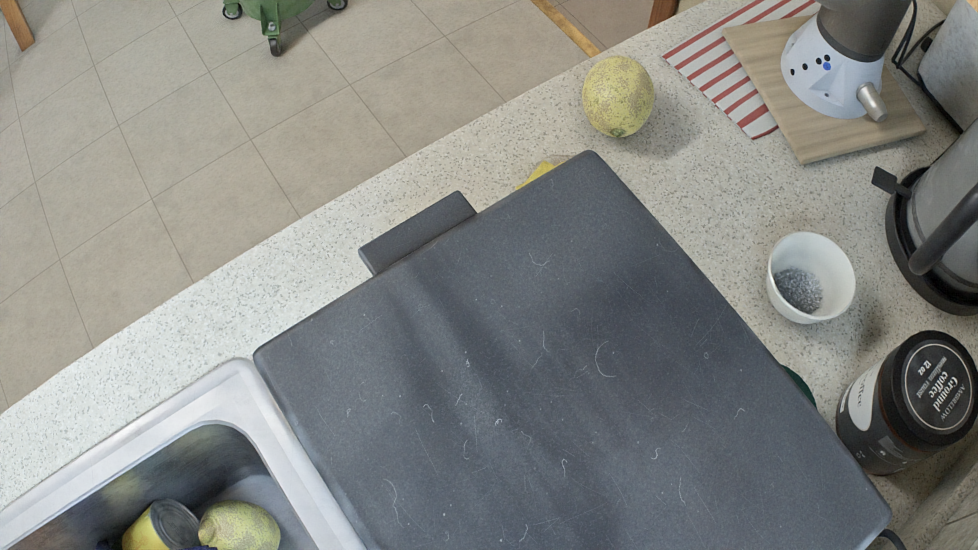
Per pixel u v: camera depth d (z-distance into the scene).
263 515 0.738
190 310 0.705
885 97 0.809
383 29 2.058
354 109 1.934
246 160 1.868
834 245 0.675
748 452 0.313
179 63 2.020
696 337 0.336
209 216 1.798
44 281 1.720
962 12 0.695
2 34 2.146
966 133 0.617
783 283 0.703
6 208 1.818
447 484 0.308
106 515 0.672
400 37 2.043
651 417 0.320
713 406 0.322
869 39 0.694
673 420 0.319
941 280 0.685
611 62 0.749
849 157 0.786
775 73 0.818
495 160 0.778
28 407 0.657
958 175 0.619
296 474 0.637
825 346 0.690
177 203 1.815
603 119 0.747
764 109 0.808
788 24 0.854
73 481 0.625
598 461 0.312
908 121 0.795
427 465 0.311
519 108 0.807
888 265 0.728
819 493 0.304
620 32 2.055
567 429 0.318
